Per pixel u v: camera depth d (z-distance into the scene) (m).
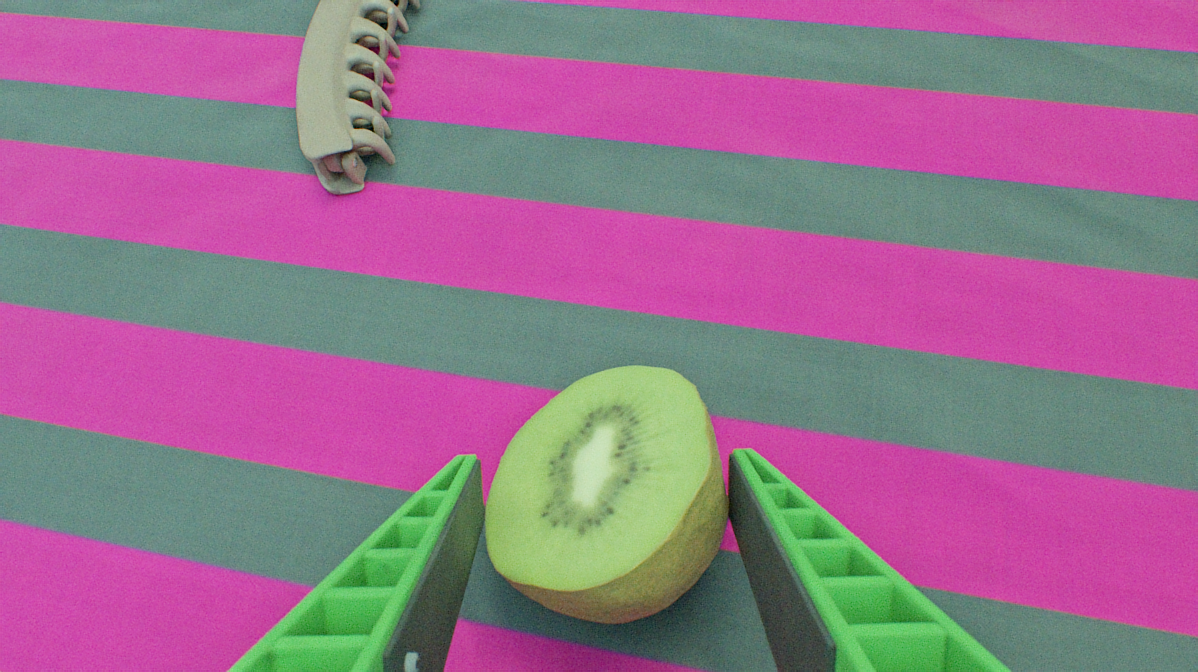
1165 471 0.188
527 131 0.257
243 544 0.198
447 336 0.222
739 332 0.216
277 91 0.276
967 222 0.227
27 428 0.219
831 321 0.215
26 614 0.194
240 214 0.250
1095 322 0.208
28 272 0.246
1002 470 0.192
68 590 0.196
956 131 0.243
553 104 0.262
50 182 0.264
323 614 0.107
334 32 0.258
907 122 0.246
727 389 0.208
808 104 0.253
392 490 0.202
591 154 0.250
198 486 0.207
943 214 0.229
